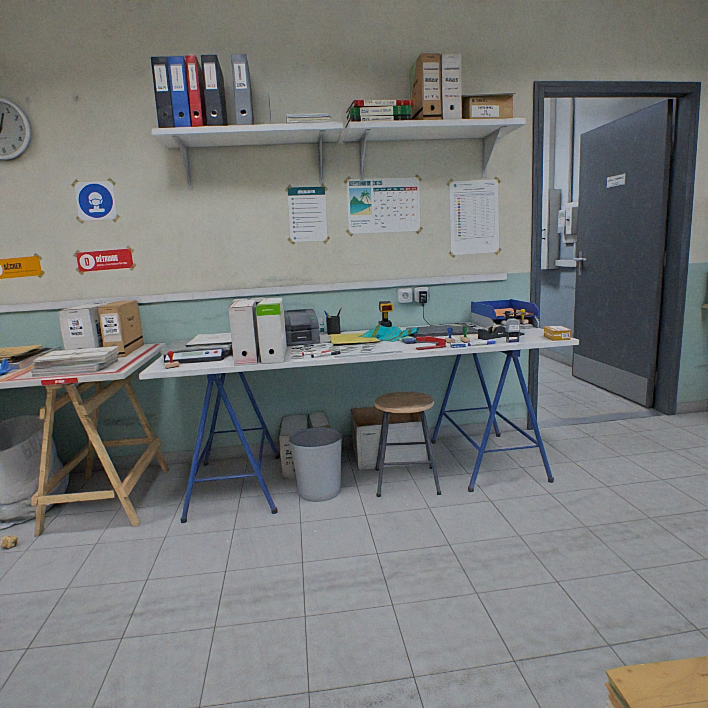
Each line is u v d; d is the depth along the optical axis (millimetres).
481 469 2666
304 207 2751
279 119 2644
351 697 1332
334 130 2433
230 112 2608
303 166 2707
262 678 1407
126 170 2605
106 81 2507
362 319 2919
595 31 2741
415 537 2071
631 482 2420
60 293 2690
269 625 1615
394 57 2648
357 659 1458
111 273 2701
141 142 2586
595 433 3064
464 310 2982
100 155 2574
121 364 2252
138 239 2682
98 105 2525
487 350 2245
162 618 1669
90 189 2601
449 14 2635
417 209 2827
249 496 2509
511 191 2871
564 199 4600
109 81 2508
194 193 2669
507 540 2010
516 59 2723
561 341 2280
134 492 2615
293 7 2540
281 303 2276
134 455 2915
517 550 1939
